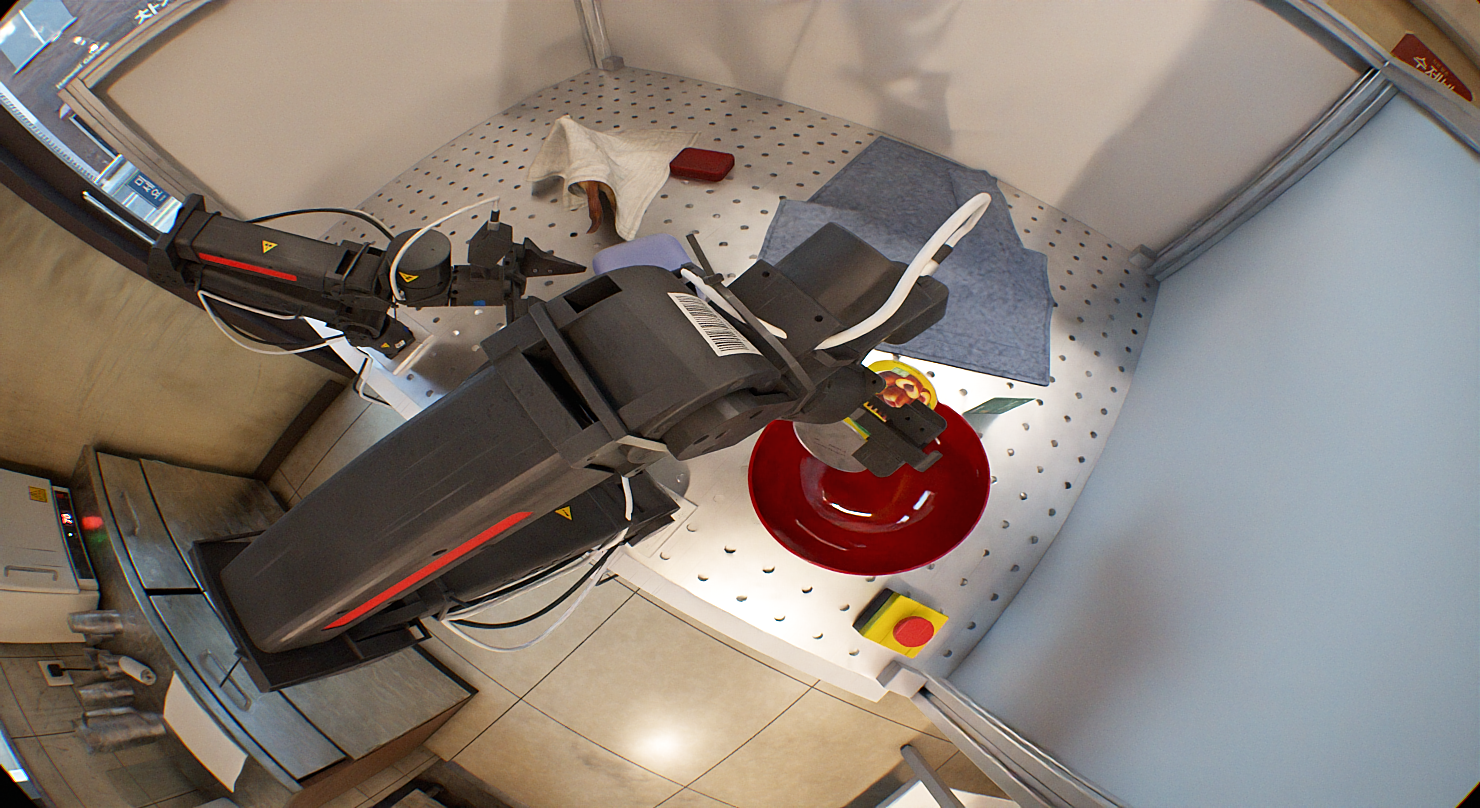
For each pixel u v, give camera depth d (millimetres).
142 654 310
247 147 420
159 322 643
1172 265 618
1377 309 176
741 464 545
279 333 1067
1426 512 84
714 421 139
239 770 251
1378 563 104
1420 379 119
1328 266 251
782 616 490
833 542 474
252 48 277
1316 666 99
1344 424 187
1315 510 181
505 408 134
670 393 129
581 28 755
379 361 578
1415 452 109
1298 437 234
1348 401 191
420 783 869
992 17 424
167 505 659
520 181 721
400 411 565
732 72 791
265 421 1162
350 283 372
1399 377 141
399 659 918
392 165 716
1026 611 437
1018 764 208
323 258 355
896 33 537
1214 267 497
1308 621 130
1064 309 634
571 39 770
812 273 180
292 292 392
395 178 746
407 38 493
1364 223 195
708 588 491
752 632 475
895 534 482
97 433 539
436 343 600
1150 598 288
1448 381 91
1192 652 201
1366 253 193
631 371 132
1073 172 622
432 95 652
